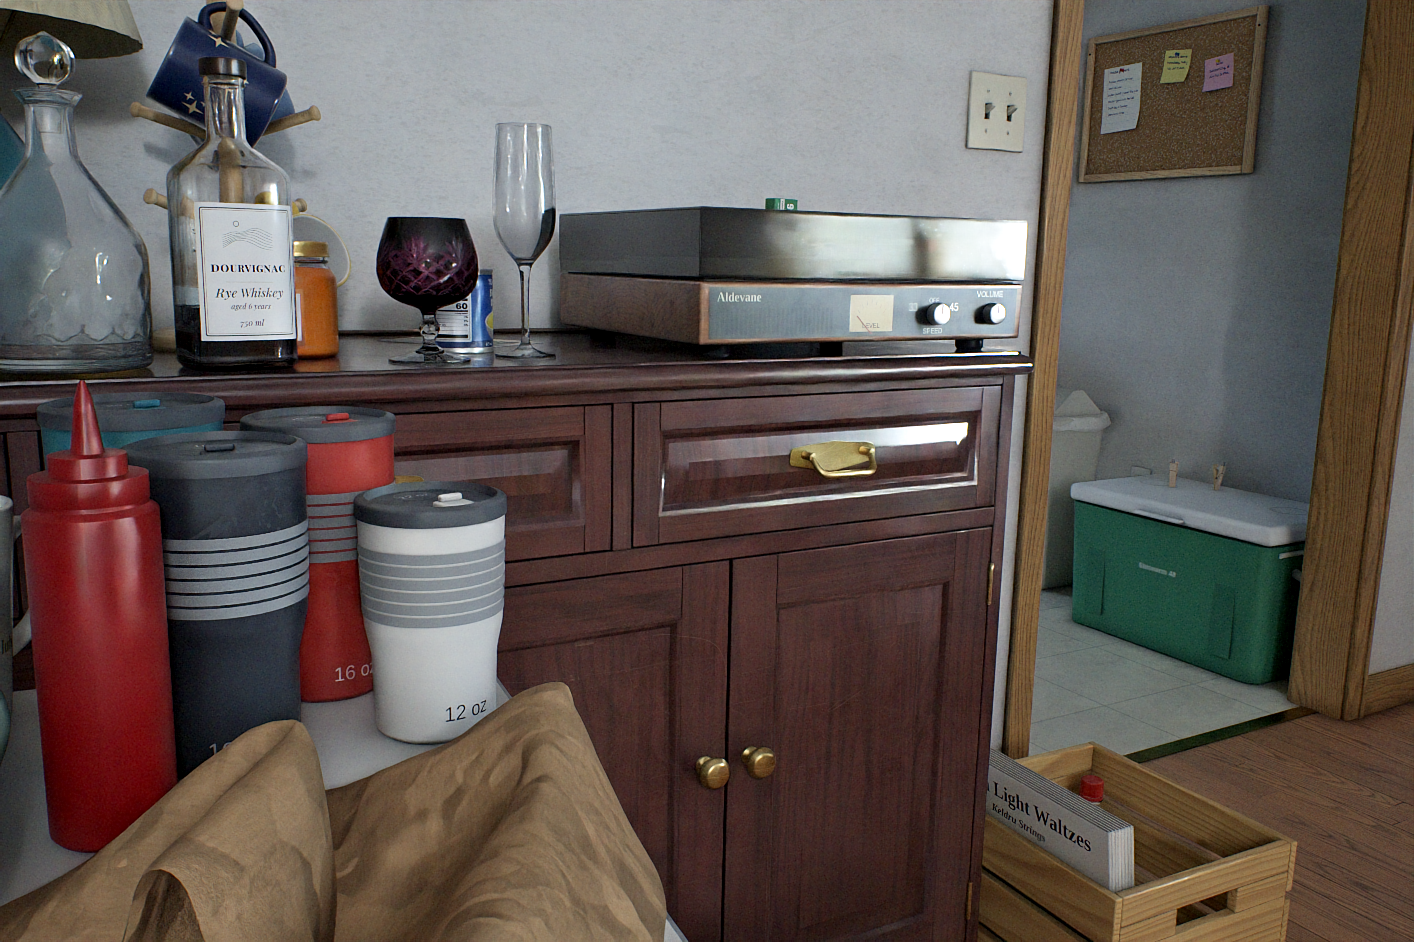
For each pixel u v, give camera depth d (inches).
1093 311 144.38
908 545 51.56
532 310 59.42
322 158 53.20
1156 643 119.82
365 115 53.82
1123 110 137.59
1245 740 98.08
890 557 51.16
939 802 55.24
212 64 36.30
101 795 20.41
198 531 22.18
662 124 61.26
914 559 51.87
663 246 62.47
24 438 34.00
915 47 68.41
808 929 52.57
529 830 16.99
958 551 53.10
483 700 26.01
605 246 60.82
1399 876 76.51
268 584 23.02
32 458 34.18
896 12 67.34
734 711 48.36
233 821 14.84
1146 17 134.47
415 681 25.15
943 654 53.91
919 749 54.20
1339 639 102.27
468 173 56.63
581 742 21.04
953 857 56.30
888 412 49.75
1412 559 104.44
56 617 19.78
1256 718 102.62
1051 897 58.31
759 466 46.99
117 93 48.76
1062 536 141.61
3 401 32.93
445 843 19.49
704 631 46.95
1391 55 94.73
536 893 15.41
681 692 46.90
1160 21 132.87
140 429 24.42
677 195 62.38
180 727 23.26
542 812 17.62
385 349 46.61
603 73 59.18
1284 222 121.57
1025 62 72.71
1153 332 136.86
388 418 27.67
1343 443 100.66
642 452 44.19
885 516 50.63
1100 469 145.25
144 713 20.66
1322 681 103.94
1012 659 80.38
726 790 48.90
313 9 51.96
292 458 23.17
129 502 20.12
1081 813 56.74
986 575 54.23
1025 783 59.84
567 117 58.63
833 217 67.55
